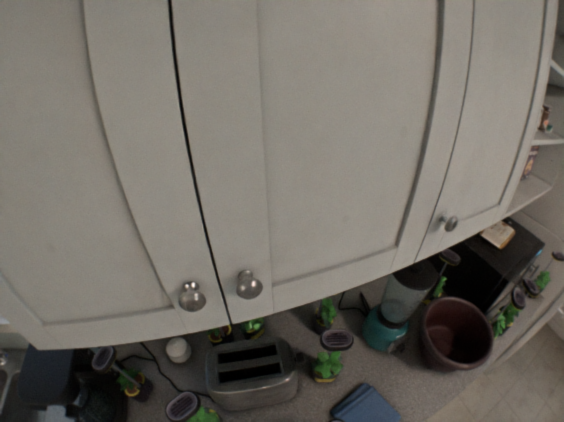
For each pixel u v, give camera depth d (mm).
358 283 411
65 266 228
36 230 195
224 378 591
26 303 230
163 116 186
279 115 225
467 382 576
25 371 347
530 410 815
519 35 251
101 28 132
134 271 263
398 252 404
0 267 192
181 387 660
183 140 202
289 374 554
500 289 638
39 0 100
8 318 221
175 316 313
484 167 391
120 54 148
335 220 320
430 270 608
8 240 184
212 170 225
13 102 131
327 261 360
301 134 243
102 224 221
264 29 179
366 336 776
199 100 189
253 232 278
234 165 229
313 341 815
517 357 1196
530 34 255
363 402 588
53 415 465
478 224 490
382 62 225
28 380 331
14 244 190
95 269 244
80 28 129
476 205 452
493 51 255
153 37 151
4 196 164
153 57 159
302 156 256
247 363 582
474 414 972
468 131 310
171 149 202
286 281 348
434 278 582
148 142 192
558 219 731
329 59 209
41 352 406
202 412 487
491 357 623
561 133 608
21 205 176
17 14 96
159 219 232
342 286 398
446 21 206
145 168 203
